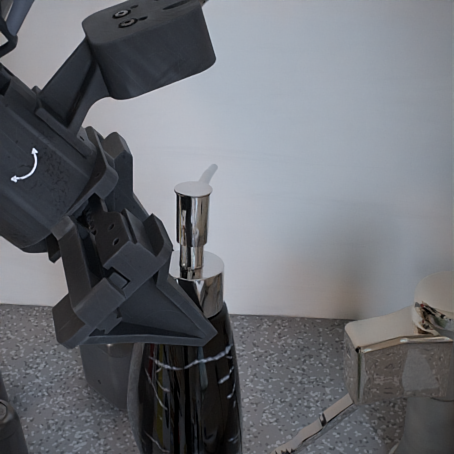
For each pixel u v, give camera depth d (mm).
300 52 523
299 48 522
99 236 314
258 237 610
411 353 429
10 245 645
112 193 349
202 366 376
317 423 467
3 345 632
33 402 577
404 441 492
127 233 300
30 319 659
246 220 602
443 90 525
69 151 322
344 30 511
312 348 612
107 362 538
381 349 424
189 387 376
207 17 518
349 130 550
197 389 376
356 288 625
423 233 589
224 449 385
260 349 614
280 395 571
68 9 527
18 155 306
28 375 602
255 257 620
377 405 559
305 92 539
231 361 388
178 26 303
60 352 622
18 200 313
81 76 323
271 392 574
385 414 551
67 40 540
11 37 326
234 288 640
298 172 574
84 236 328
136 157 584
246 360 604
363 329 434
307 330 630
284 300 640
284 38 519
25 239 327
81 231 327
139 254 300
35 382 595
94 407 570
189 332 369
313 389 575
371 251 603
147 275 306
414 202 575
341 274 619
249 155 571
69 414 565
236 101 549
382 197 576
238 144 567
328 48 519
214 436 381
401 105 535
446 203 572
